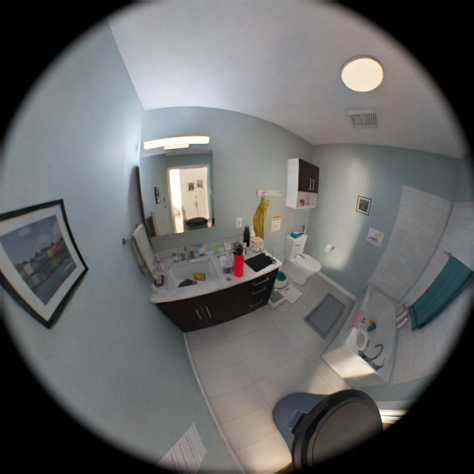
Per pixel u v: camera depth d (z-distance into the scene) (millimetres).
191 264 1054
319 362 423
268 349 769
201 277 994
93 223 212
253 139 1011
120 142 310
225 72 254
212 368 559
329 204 1468
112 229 352
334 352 371
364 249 942
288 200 1465
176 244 1090
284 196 1475
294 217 1724
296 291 1526
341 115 387
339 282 1340
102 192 263
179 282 976
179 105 555
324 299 1249
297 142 1245
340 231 1345
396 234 439
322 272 1715
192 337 902
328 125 651
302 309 1212
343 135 684
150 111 467
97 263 206
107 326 125
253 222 1394
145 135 573
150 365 173
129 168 508
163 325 576
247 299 1036
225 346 837
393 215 470
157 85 225
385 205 568
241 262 815
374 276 723
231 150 979
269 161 1191
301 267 1523
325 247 1650
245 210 1295
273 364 577
